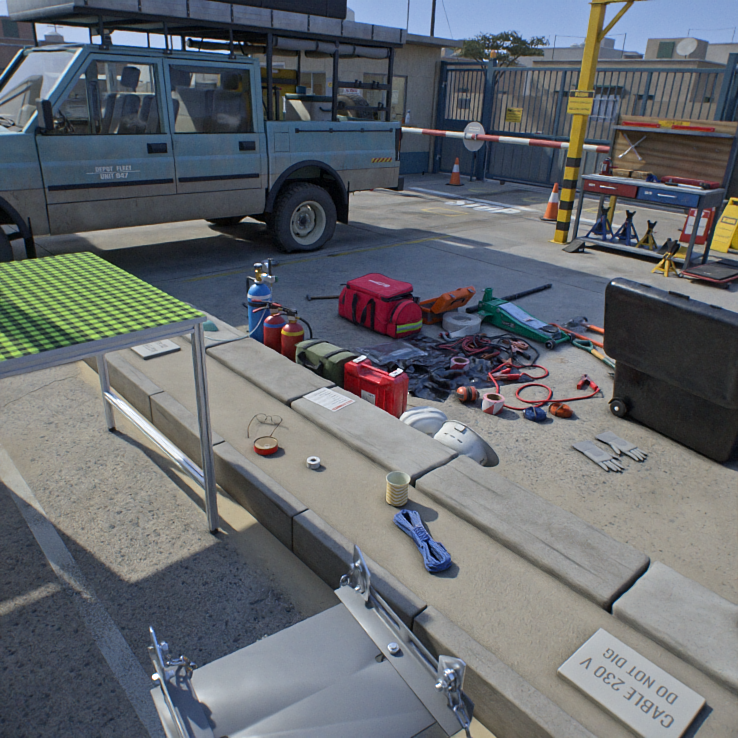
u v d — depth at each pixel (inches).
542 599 72.07
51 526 88.37
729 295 215.16
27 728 60.36
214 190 210.69
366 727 31.20
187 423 104.69
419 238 279.97
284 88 290.26
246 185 218.22
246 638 71.79
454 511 86.21
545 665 63.50
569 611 70.45
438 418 112.64
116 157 185.36
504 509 85.26
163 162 195.05
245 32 215.83
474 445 101.03
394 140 258.68
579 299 202.76
